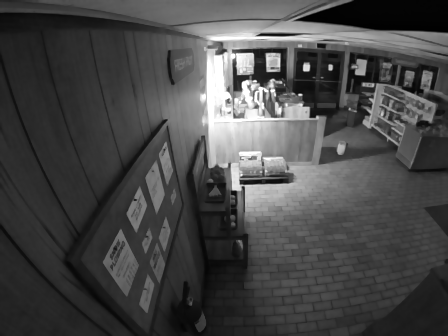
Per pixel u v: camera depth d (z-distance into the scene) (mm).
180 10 629
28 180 325
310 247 2506
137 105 824
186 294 1061
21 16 247
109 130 626
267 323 1781
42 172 362
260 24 1242
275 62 6611
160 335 893
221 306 1970
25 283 285
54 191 395
